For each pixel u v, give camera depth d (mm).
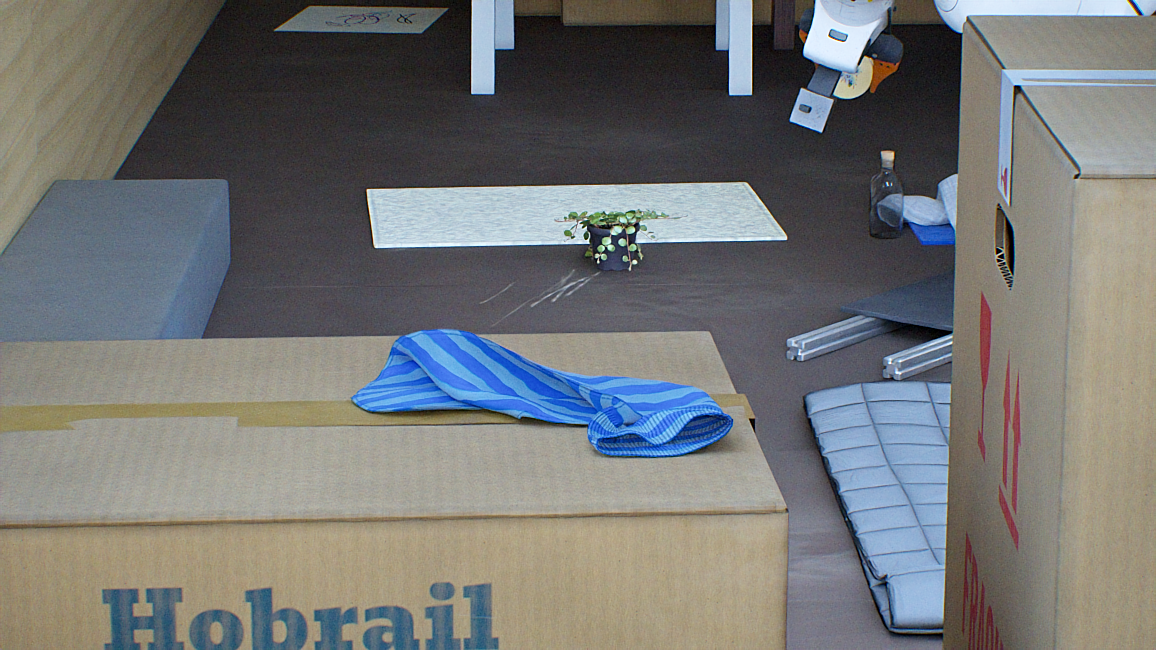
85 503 1376
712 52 4875
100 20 3717
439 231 3498
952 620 1715
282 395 1562
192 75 4641
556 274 3299
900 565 2263
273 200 3696
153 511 1365
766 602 1391
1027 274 1386
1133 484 1276
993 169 1532
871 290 3225
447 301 3174
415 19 5243
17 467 1431
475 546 1374
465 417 1517
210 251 3101
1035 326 1353
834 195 3729
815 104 3333
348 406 1537
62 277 2841
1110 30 1621
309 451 1458
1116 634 1293
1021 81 1452
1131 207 1247
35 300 2750
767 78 4617
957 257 1700
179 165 3919
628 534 1378
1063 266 1270
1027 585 1380
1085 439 1272
